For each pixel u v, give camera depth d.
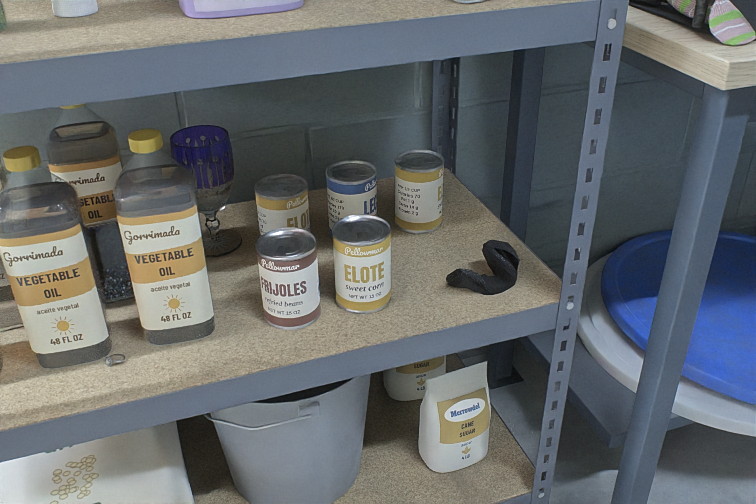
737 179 1.673
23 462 1.021
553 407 1.141
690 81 0.873
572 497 1.333
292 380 0.910
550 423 1.161
